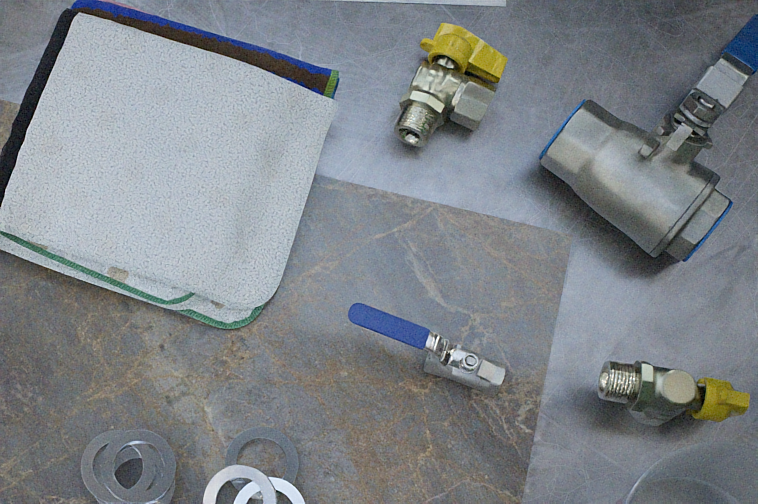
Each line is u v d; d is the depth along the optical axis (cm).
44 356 72.2
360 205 74.2
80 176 71.6
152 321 72.7
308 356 72.3
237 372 72.1
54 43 74.1
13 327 72.6
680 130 68.2
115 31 73.3
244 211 71.9
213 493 69.7
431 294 73.2
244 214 71.9
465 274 73.4
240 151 72.2
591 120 71.1
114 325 72.6
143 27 75.0
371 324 69.0
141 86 72.9
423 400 71.9
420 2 77.2
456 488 70.9
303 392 71.9
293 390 71.9
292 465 70.6
